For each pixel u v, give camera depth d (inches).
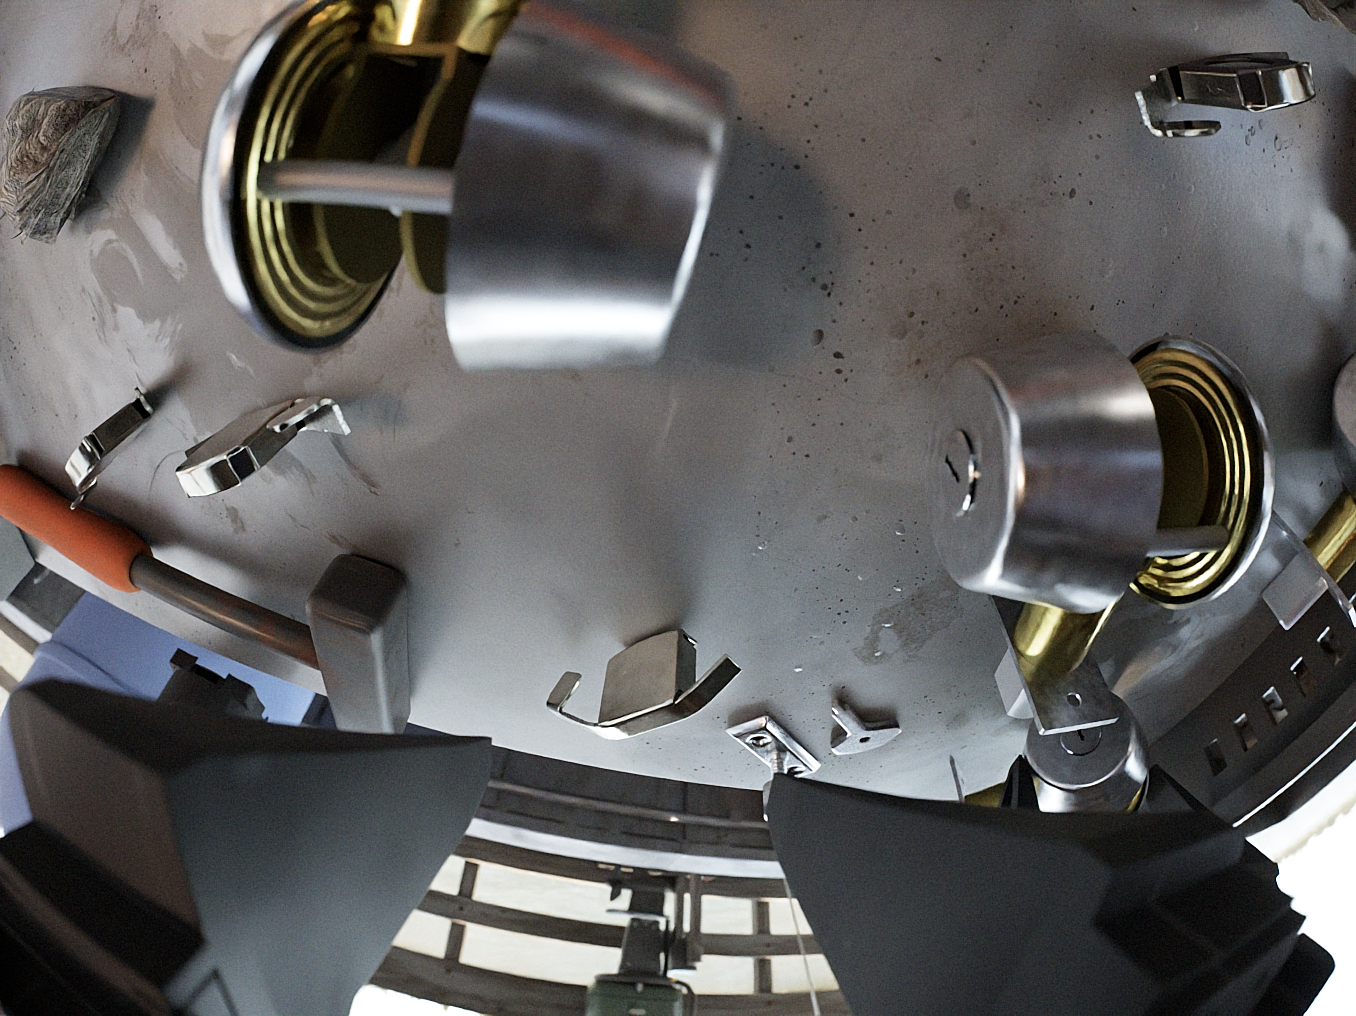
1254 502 2.63
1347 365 3.46
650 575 6.26
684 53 2.11
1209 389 3.03
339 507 5.80
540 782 52.88
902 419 4.96
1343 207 2.53
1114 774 5.87
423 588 6.55
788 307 4.37
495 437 5.21
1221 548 2.93
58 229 3.06
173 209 3.52
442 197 1.97
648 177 2.03
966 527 3.84
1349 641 5.05
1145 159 3.13
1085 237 3.70
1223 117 2.60
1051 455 2.96
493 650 7.24
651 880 94.58
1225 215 3.21
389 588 6.00
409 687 7.80
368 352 4.65
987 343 4.43
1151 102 2.43
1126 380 2.85
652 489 5.54
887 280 4.17
